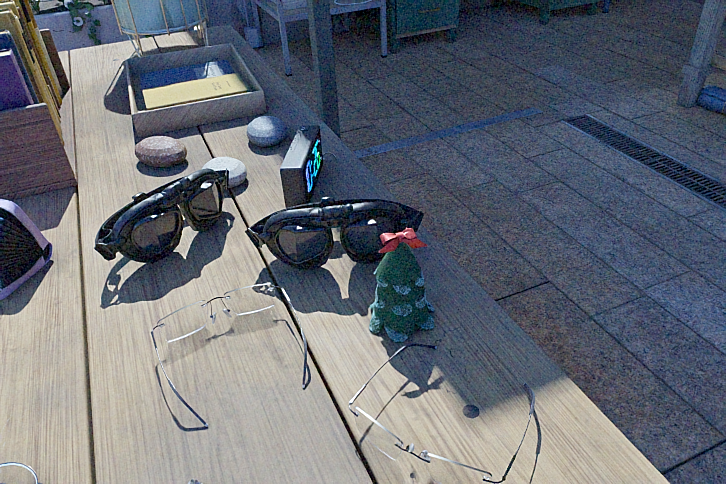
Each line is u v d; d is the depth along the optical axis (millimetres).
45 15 2995
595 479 465
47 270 730
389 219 665
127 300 674
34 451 513
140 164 955
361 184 866
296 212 658
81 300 682
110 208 845
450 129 2749
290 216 659
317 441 507
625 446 488
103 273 719
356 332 613
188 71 1266
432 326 611
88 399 566
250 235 689
